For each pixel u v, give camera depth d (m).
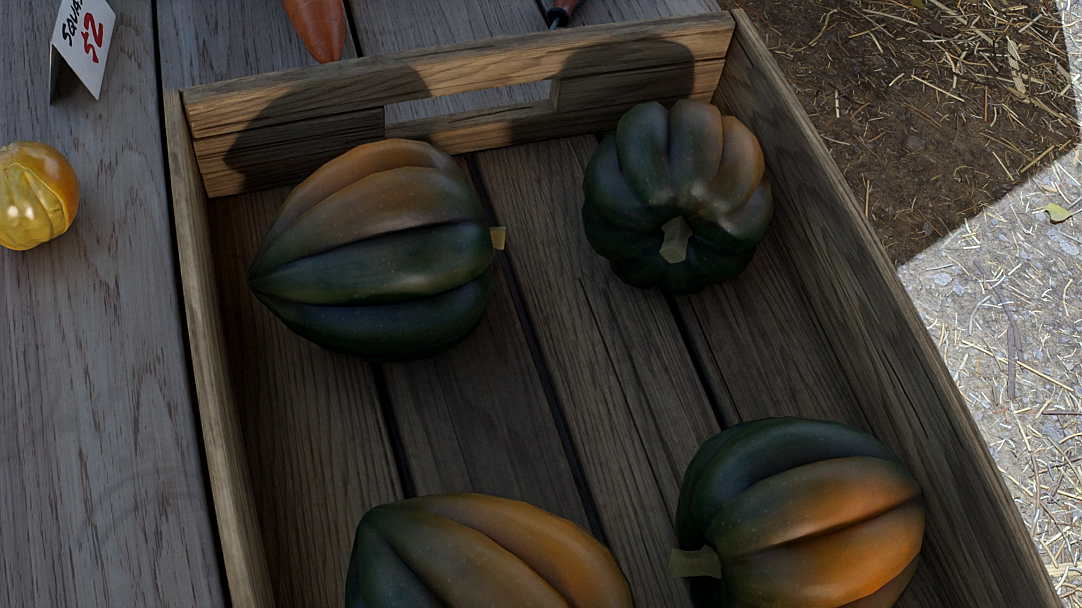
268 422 0.515
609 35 0.574
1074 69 1.865
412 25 0.703
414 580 0.375
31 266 0.562
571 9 0.707
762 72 0.581
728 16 0.596
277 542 0.480
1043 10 1.962
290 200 0.482
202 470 0.513
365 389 0.531
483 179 0.619
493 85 0.578
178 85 0.651
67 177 0.544
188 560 0.481
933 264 1.535
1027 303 1.516
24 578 0.463
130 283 0.564
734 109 0.627
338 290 0.459
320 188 0.476
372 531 0.409
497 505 0.397
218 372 0.446
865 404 0.543
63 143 0.615
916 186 1.623
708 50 0.607
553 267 0.587
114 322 0.549
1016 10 1.945
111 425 0.515
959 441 0.461
